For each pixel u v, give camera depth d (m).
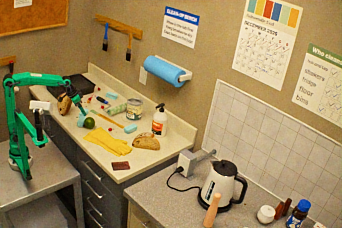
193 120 1.853
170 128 1.990
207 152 1.824
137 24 1.972
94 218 1.882
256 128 1.538
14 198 1.432
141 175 1.630
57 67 2.328
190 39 1.691
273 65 1.379
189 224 1.308
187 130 1.883
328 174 1.301
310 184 1.385
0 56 1.880
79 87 2.210
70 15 2.189
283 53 1.324
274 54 1.358
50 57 2.233
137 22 1.967
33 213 1.903
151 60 1.805
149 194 1.436
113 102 2.173
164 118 1.822
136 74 2.119
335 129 1.236
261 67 1.429
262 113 1.489
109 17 2.172
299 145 1.383
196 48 1.682
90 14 2.327
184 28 1.699
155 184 1.506
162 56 1.889
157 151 1.752
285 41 1.298
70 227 1.999
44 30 2.076
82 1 2.206
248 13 1.388
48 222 1.872
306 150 1.361
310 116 1.313
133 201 1.397
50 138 2.039
